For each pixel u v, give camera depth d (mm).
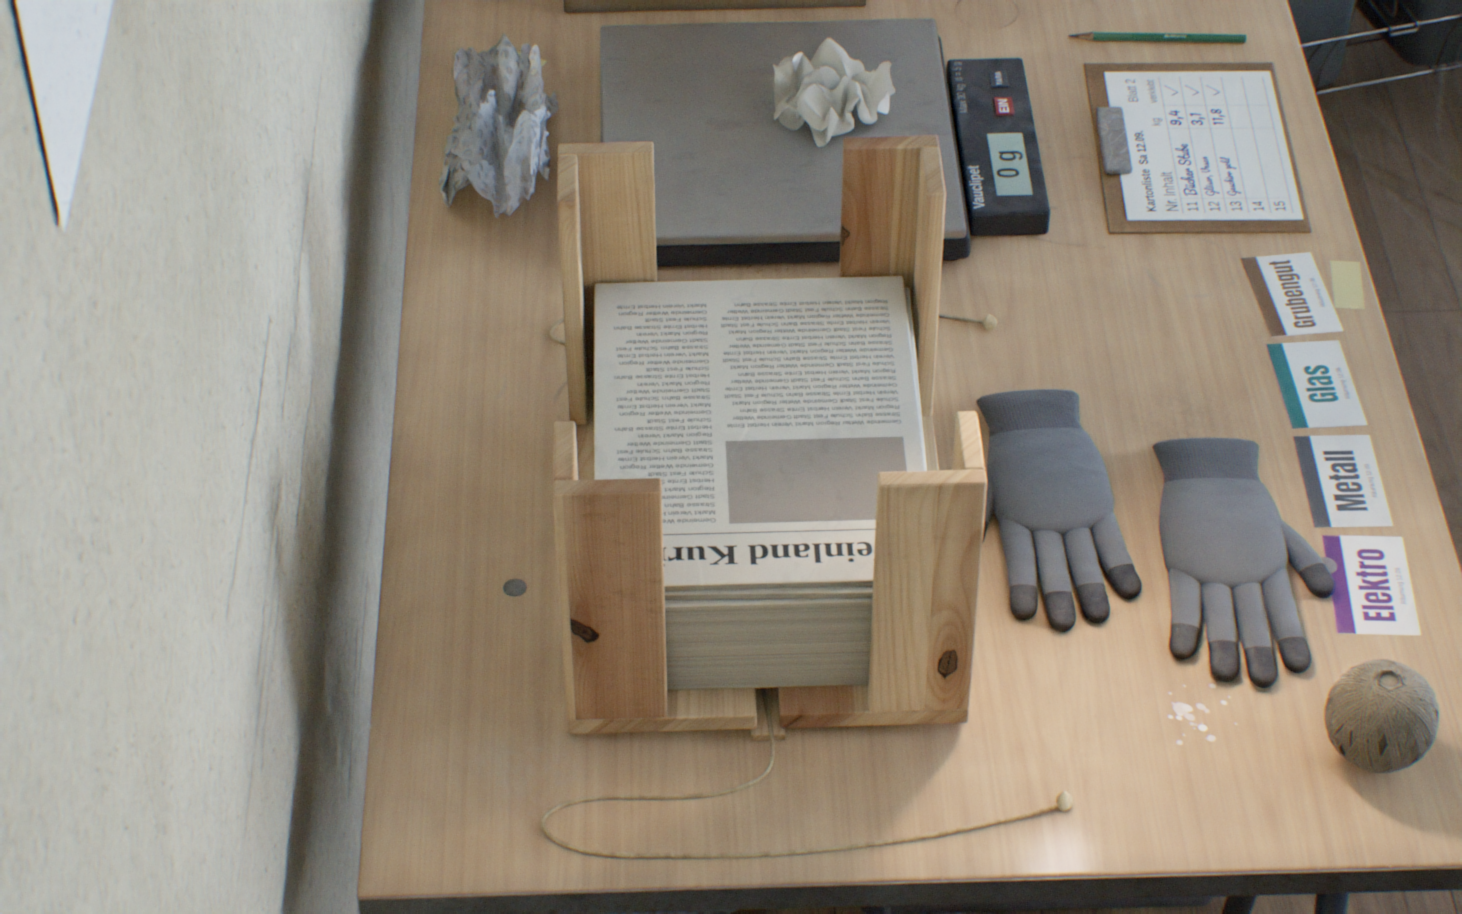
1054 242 2420
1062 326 2341
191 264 1619
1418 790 1984
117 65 1413
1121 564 2121
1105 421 2258
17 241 1183
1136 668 2067
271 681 1901
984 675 2062
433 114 2552
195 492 1612
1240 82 2578
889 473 1865
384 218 2769
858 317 2158
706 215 2376
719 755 2008
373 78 2697
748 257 2381
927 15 2662
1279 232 2426
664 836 1955
